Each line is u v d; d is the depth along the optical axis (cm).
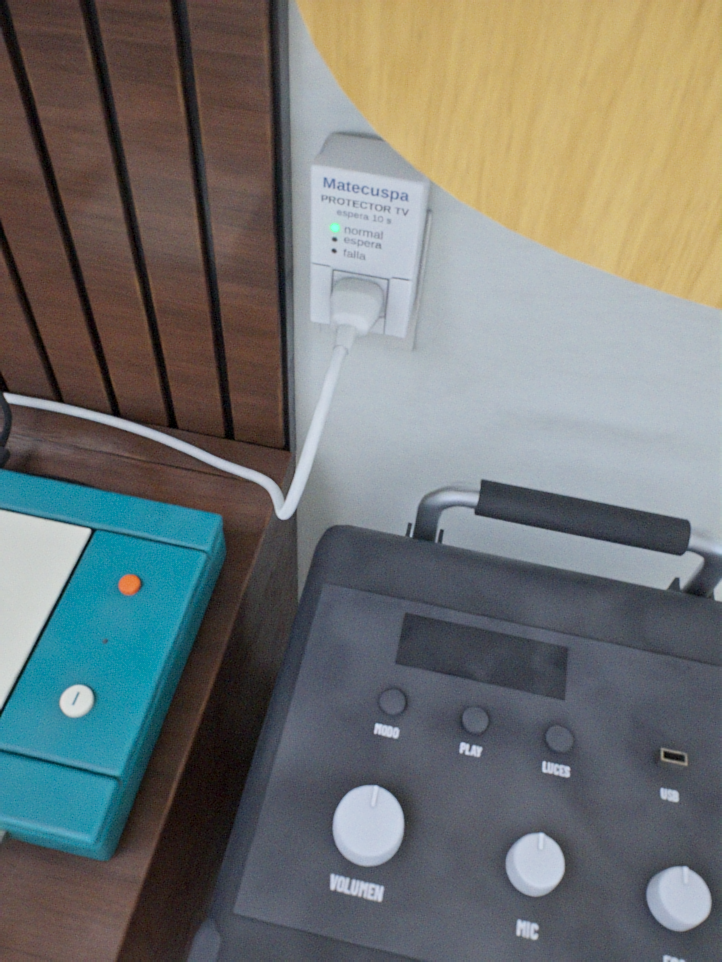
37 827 42.0
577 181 26.8
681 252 27.9
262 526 61.2
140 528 53.8
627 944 40.4
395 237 45.7
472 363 58.2
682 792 45.3
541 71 24.4
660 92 24.2
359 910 40.7
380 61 25.2
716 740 47.3
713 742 47.2
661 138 25.2
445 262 51.9
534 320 54.1
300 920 40.3
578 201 27.3
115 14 40.8
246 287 53.2
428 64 25.0
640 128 25.1
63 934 43.8
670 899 40.2
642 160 25.8
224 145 45.3
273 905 40.6
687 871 40.9
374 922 40.4
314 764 45.1
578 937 40.5
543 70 24.4
